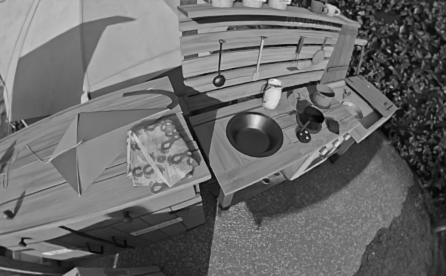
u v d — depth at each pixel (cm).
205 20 60.9
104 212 37.8
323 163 153.1
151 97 65.2
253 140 99.3
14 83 105.7
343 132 96.2
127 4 137.4
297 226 116.3
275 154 84.3
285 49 88.8
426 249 81.6
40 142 48.1
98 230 49.3
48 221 31.7
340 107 113.3
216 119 97.4
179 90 199.4
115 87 132.3
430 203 113.4
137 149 47.9
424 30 90.5
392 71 148.7
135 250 99.9
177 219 69.6
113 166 45.9
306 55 99.0
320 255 100.4
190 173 44.6
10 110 107.0
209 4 55.2
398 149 166.4
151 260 97.0
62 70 115.3
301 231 113.6
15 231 26.3
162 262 97.1
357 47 182.3
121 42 135.3
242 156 82.9
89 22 117.9
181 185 43.6
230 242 109.3
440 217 99.1
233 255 103.4
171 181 43.3
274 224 117.9
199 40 66.7
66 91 117.1
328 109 109.4
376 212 117.8
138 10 143.3
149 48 148.4
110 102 63.0
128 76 138.3
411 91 129.4
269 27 326.3
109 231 53.6
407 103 140.5
